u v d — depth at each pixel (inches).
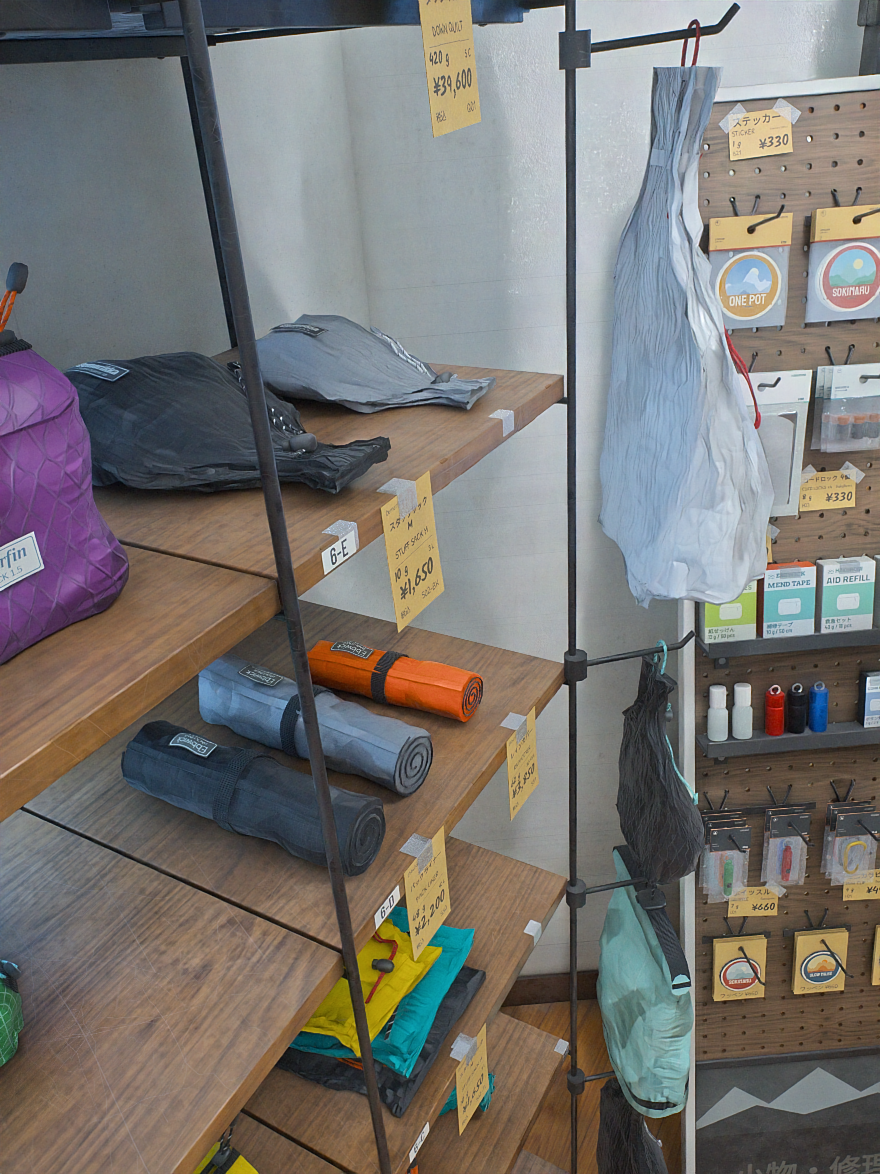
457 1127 41.14
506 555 51.05
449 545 50.61
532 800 59.42
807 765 43.58
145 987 23.12
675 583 28.72
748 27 39.66
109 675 15.88
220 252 33.55
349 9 18.52
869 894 45.57
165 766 27.82
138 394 23.75
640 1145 46.19
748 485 27.50
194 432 22.83
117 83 30.28
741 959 45.46
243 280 15.63
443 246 43.30
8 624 16.09
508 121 40.95
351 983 23.84
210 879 26.10
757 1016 47.54
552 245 43.49
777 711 41.79
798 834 41.72
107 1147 19.68
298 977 23.05
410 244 43.19
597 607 52.88
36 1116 20.39
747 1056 48.23
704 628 40.59
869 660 42.17
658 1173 47.35
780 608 40.36
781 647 39.62
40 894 26.07
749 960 44.22
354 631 37.12
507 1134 40.72
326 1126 30.67
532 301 44.66
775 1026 47.75
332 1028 31.51
